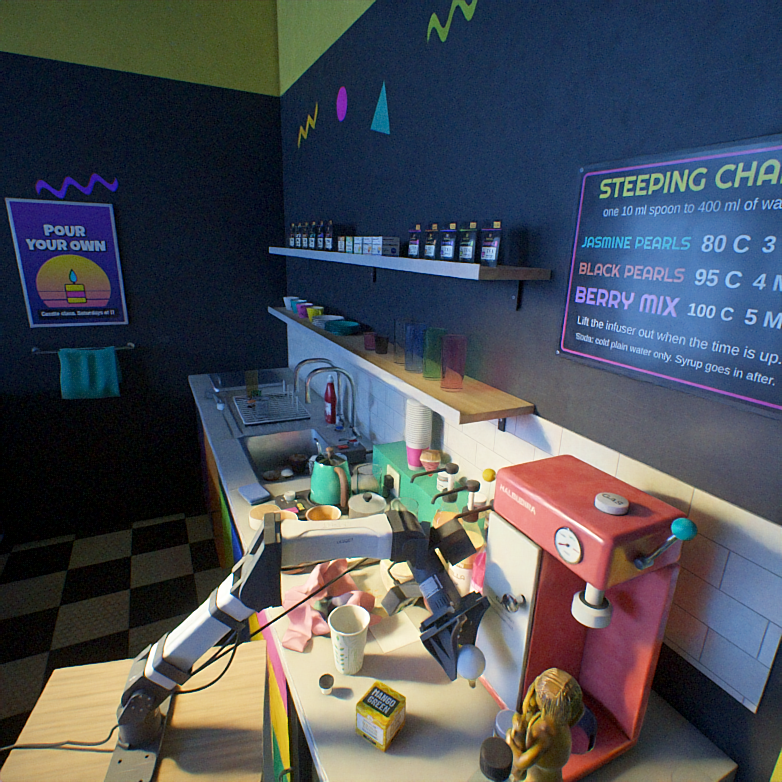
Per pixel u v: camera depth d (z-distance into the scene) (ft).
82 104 7.846
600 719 2.767
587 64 3.015
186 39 8.205
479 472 4.497
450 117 4.355
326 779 2.497
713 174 2.388
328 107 6.955
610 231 2.949
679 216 2.561
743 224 2.293
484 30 3.828
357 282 6.691
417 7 4.639
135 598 7.932
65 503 9.397
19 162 7.706
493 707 2.906
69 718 2.845
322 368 6.134
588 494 2.402
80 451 9.257
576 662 2.881
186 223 8.969
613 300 2.982
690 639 2.776
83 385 8.721
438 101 4.496
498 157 3.841
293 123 8.504
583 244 3.140
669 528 2.198
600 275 3.048
